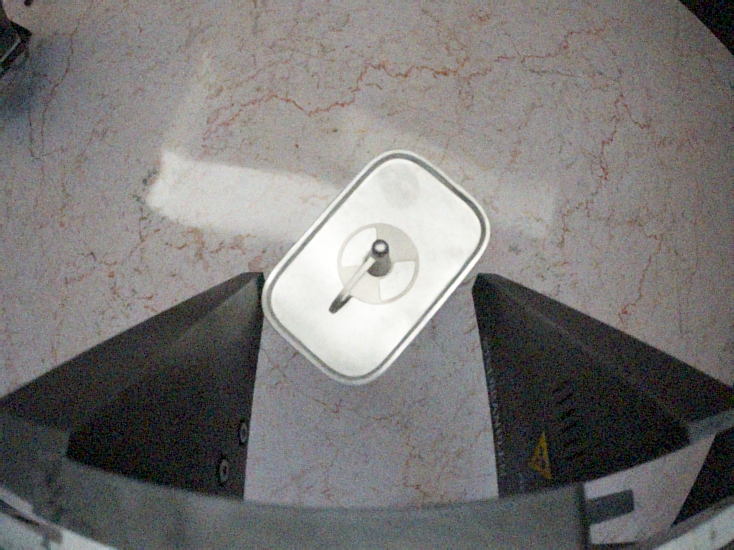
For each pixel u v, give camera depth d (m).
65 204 0.258
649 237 0.323
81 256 0.263
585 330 0.066
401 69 0.284
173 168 0.269
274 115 0.275
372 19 0.278
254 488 0.293
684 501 0.374
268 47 0.270
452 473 0.312
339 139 0.282
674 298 0.333
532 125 0.299
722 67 0.334
